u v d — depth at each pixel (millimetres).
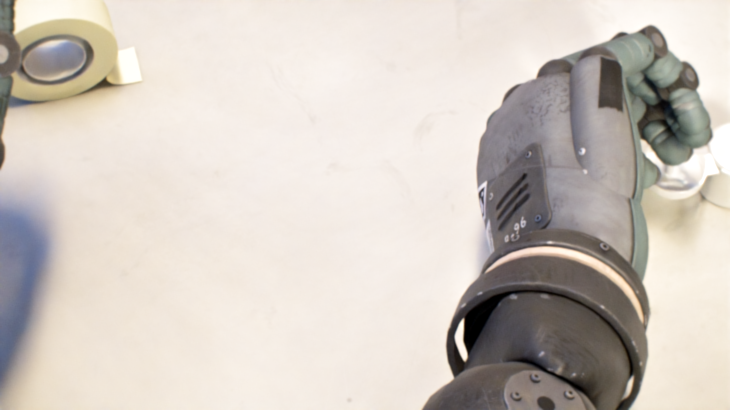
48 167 738
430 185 739
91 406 678
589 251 565
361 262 718
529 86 639
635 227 584
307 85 766
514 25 788
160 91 761
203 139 748
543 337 526
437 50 779
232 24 783
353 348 696
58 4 717
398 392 686
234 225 725
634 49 639
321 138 751
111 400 679
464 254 721
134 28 780
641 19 793
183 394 682
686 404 687
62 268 711
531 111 627
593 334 535
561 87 627
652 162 702
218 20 784
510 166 622
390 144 750
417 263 718
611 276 562
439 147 750
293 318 702
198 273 712
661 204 738
